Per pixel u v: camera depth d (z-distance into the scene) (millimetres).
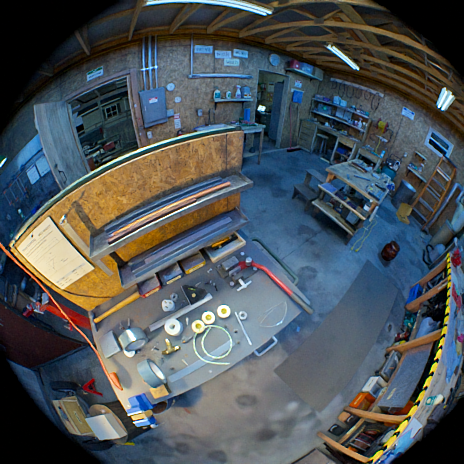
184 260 755
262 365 1108
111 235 394
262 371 1073
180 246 593
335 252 1905
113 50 556
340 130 3107
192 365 467
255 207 2348
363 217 1452
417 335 824
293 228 2125
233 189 526
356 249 1925
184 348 509
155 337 518
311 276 1684
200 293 645
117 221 411
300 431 642
